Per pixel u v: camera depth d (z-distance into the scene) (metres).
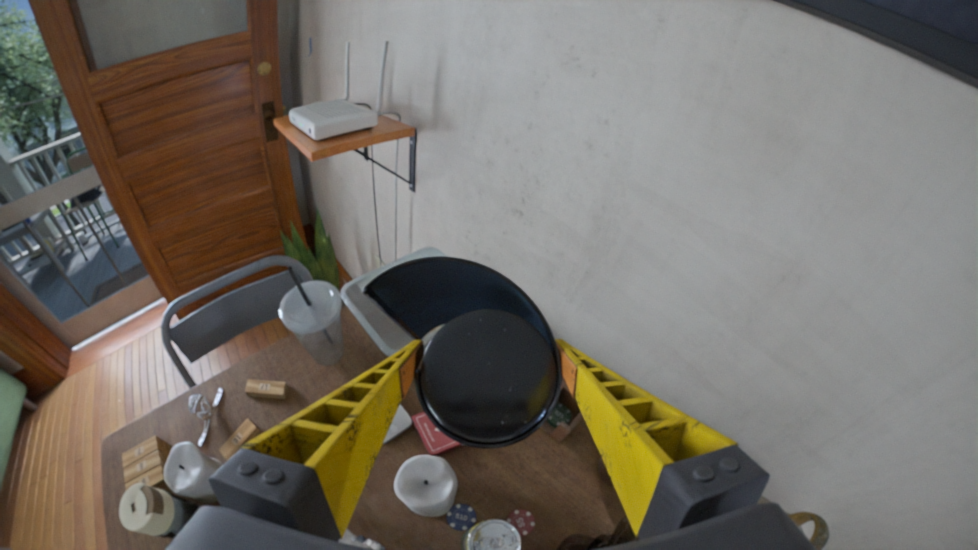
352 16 0.613
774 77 0.181
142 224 0.843
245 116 0.948
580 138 0.379
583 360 0.125
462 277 0.176
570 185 0.422
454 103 0.510
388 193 0.813
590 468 0.396
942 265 0.102
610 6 0.262
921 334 0.125
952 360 0.099
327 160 1.088
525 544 0.307
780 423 0.282
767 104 0.199
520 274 0.570
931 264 0.111
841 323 0.200
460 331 0.143
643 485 0.054
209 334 0.533
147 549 0.168
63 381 0.684
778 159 0.213
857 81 0.122
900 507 0.134
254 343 1.238
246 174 1.101
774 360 0.277
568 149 0.399
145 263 0.924
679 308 0.367
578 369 0.116
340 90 0.804
